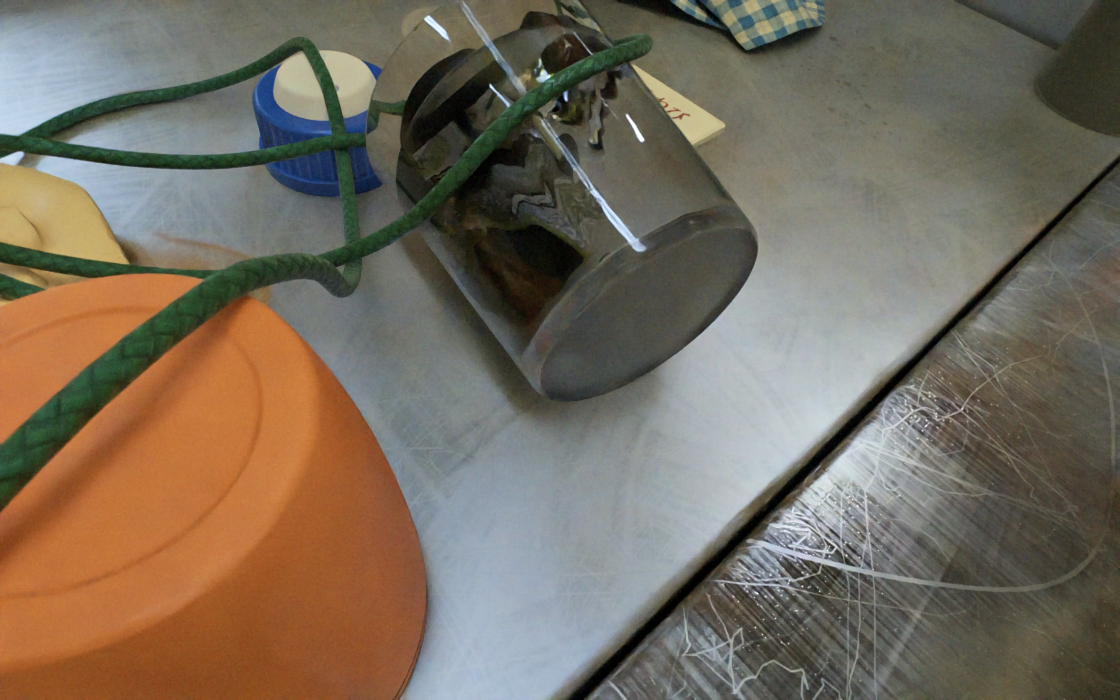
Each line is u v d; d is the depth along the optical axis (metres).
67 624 0.067
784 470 0.190
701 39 0.340
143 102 0.249
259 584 0.077
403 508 0.122
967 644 0.166
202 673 0.077
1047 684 0.163
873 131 0.307
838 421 0.204
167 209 0.220
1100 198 0.298
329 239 0.221
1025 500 0.194
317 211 0.229
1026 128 0.328
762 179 0.273
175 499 0.077
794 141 0.293
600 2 0.350
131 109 0.249
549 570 0.164
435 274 0.218
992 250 0.265
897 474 0.194
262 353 0.090
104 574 0.071
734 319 0.223
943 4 0.407
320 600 0.088
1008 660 0.165
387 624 0.112
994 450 0.204
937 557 0.180
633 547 0.170
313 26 0.300
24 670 0.065
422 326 0.204
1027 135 0.323
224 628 0.076
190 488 0.078
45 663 0.066
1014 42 0.387
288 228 0.222
